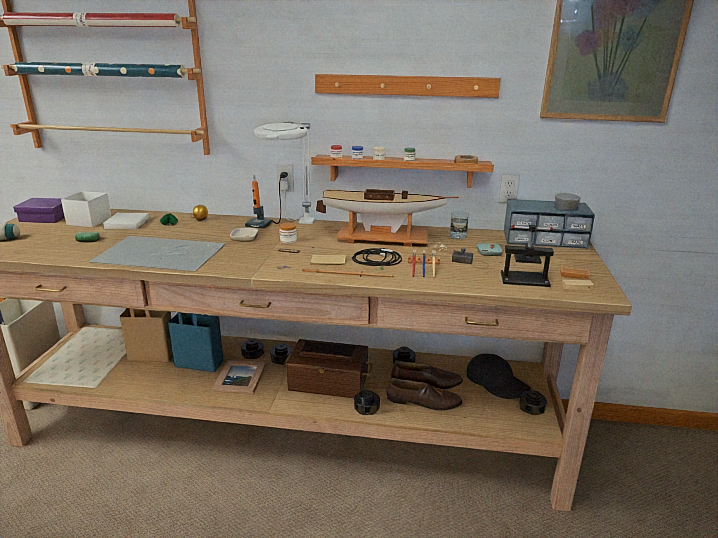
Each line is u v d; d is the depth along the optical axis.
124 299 1.966
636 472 2.267
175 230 2.239
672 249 2.220
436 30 2.026
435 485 2.196
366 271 1.885
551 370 2.407
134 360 2.449
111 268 1.893
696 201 2.133
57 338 2.739
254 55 2.156
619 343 2.418
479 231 2.254
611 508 2.098
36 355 2.599
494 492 2.165
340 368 2.174
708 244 2.192
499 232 2.245
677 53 1.928
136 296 1.953
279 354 2.426
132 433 2.459
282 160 2.309
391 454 2.351
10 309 2.661
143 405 2.220
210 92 2.239
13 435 2.355
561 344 2.350
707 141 2.042
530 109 2.087
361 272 1.863
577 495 2.154
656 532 2.000
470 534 1.987
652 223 2.191
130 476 2.227
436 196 2.087
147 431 2.472
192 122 2.300
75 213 2.254
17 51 2.264
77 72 2.187
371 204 2.054
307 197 2.358
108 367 2.400
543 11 1.951
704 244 2.194
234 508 2.085
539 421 2.096
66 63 2.189
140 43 2.201
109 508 2.081
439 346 2.556
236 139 2.302
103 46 2.227
